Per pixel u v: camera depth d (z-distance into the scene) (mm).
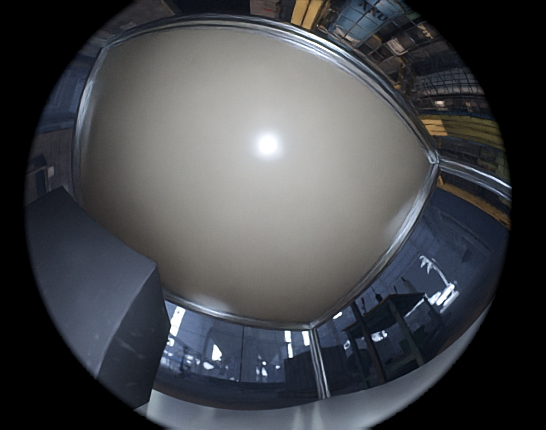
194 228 384
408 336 435
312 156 317
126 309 77
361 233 405
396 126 274
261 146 307
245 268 443
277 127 291
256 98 264
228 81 244
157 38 143
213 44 194
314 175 334
